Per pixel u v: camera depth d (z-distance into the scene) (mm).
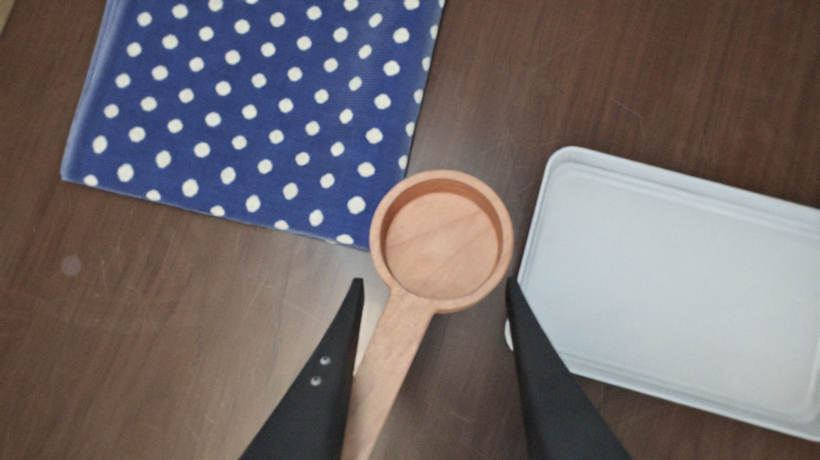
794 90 376
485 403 360
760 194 369
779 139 373
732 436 353
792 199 368
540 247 367
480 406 360
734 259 362
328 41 385
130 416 368
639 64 382
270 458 141
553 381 161
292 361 368
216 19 390
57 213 385
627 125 377
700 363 355
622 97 380
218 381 368
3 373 374
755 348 355
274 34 387
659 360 356
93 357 373
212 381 368
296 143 377
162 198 379
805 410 348
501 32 388
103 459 365
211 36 389
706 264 362
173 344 372
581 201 370
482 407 360
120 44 388
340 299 371
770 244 362
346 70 378
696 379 354
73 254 381
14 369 374
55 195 386
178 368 370
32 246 383
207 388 368
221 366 369
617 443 141
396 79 364
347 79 376
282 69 384
